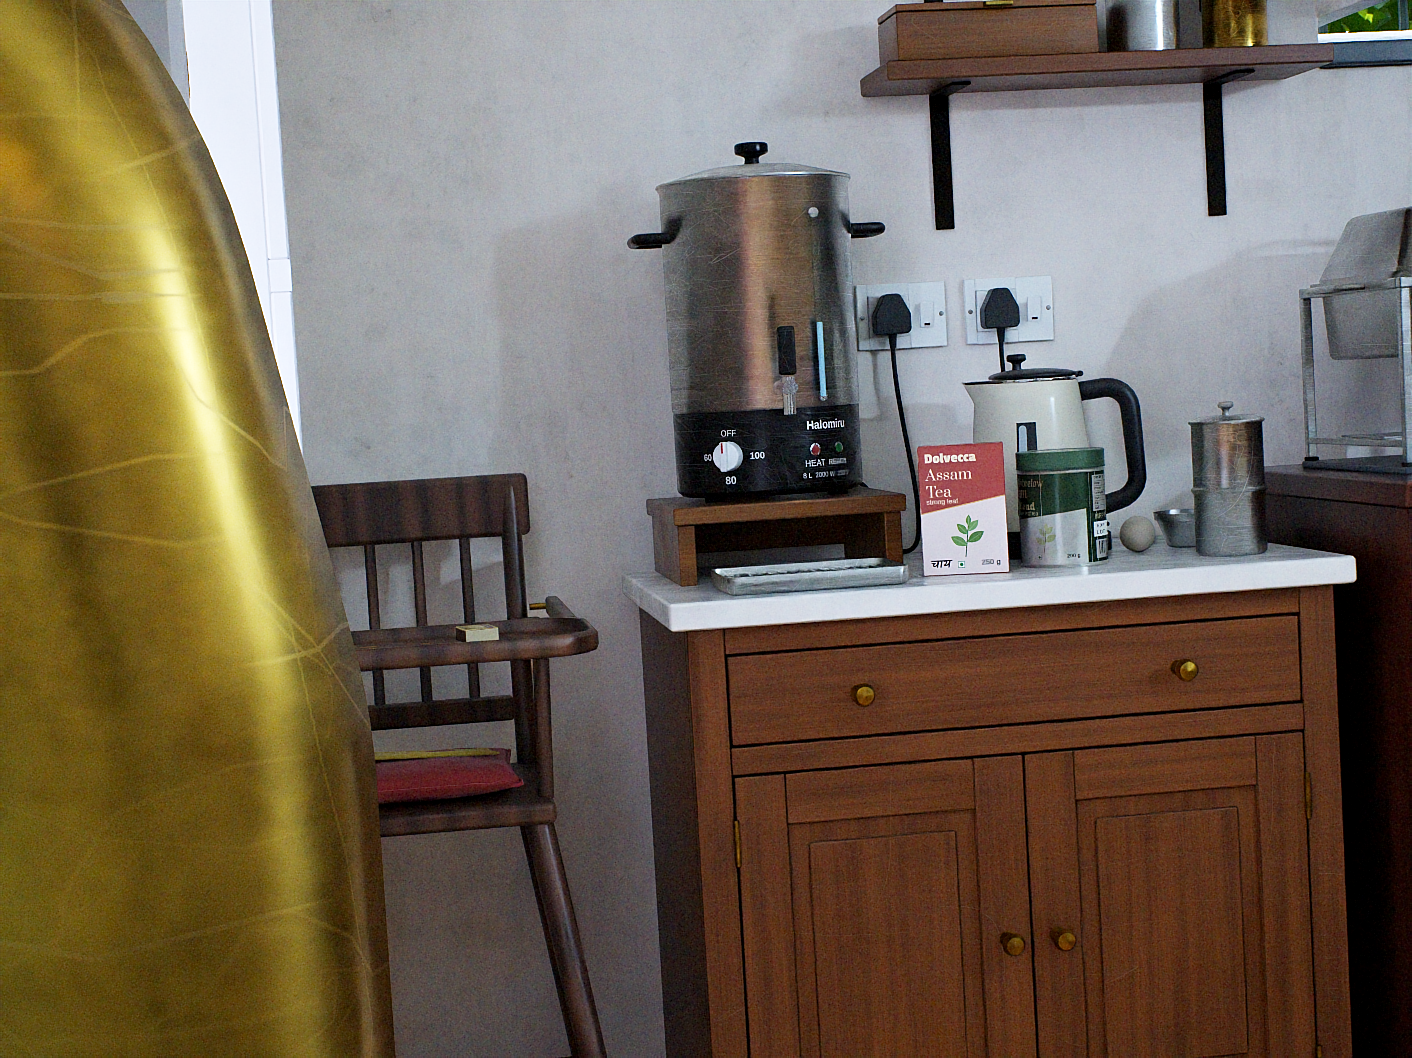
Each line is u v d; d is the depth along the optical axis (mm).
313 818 87
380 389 2911
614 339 2947
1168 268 3040
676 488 2969
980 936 2572
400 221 2903
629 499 2961
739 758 2516
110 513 83
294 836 86
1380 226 2784
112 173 84
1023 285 3005
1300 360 3071
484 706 2822
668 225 2753
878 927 2550
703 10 2939
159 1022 83
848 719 2530
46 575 82
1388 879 2698
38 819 83
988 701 2550
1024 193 3008
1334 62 3036
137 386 83
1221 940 2605
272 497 87
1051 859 2570
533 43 2913
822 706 2525
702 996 2574
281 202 1796
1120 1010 2593
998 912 2565
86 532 82
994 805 2557
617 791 2980
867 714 2532
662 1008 3004
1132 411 2841
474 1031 2972
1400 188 3076
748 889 2525
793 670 2519
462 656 2349
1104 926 2585
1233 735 2603
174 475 84
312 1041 87
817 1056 2555
